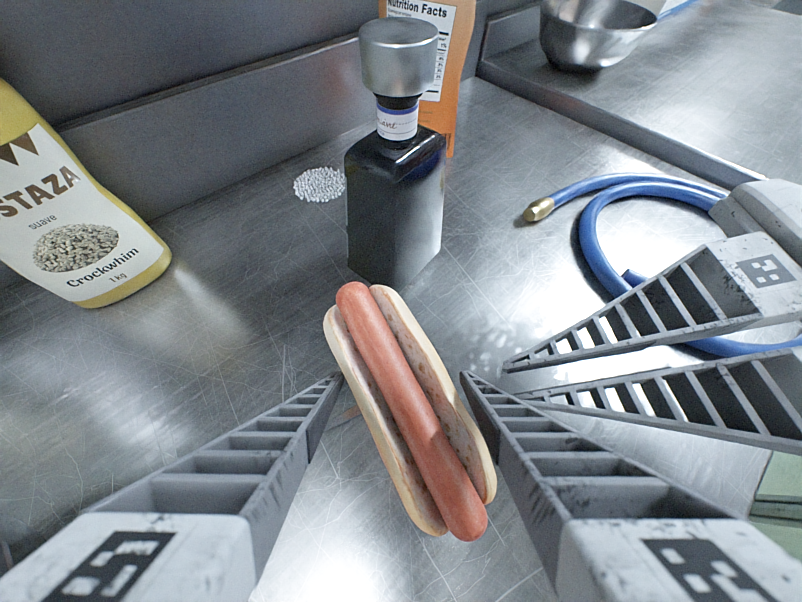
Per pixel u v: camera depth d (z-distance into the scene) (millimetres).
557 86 451
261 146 351
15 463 200
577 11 493
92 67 240
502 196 346
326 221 323
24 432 210
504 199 343
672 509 68
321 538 180
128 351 243
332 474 198
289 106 342
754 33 582
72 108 248
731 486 194
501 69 485
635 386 229
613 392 227
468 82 500
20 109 168
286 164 377
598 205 316
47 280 222
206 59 285
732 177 354
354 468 200
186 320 259
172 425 213
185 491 72
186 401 222
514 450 84
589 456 79
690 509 65
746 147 368
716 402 113
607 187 356
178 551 53
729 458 203
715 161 358
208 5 261
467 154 390
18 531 141
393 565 173
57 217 202
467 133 417
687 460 202
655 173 347
